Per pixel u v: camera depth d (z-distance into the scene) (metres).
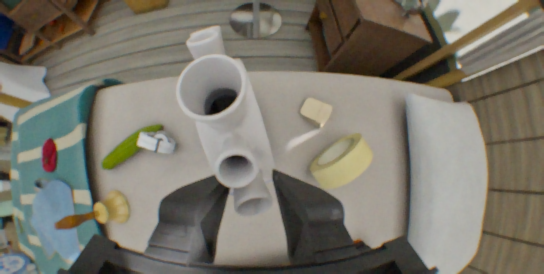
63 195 0.237
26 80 0.529
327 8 0.643
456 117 0.264
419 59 0.652
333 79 0.366
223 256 0.284
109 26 0.899
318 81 0.359
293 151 0.329
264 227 0.302
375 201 0.330
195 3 0.988
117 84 0.373
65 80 0.792
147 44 0.906
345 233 0.062
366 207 0.326
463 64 0.312
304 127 0.339
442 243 0.213
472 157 0.235
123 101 0.308
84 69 0.827
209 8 0.989
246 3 1.013
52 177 0.245
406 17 0.451
